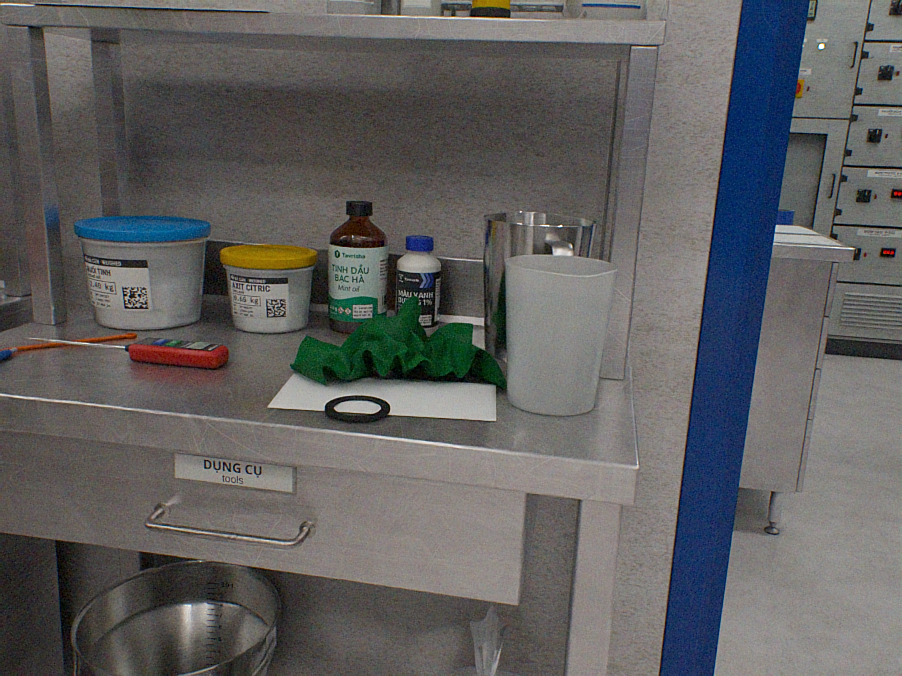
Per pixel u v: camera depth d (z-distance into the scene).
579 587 0.784
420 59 1.157
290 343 1.053
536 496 0.952
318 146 1.214
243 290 1.077
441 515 0.795
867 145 4.355
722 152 1.115
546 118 1.142
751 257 1.157
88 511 0.873
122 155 1.207
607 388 0.926
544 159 1.156
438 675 1.388
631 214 0.913
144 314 1.076
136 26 0.968
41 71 1.026
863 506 2.744
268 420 0.782
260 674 1.197
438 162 1.185
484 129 1.162
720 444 1.201
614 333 0.947
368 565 0.823
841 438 3.361
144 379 0.886
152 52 1.229
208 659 1.379
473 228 1.198
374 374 0.939
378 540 0.814
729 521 1.340
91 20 0.977
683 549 1.250
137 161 1.275
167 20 0.959
